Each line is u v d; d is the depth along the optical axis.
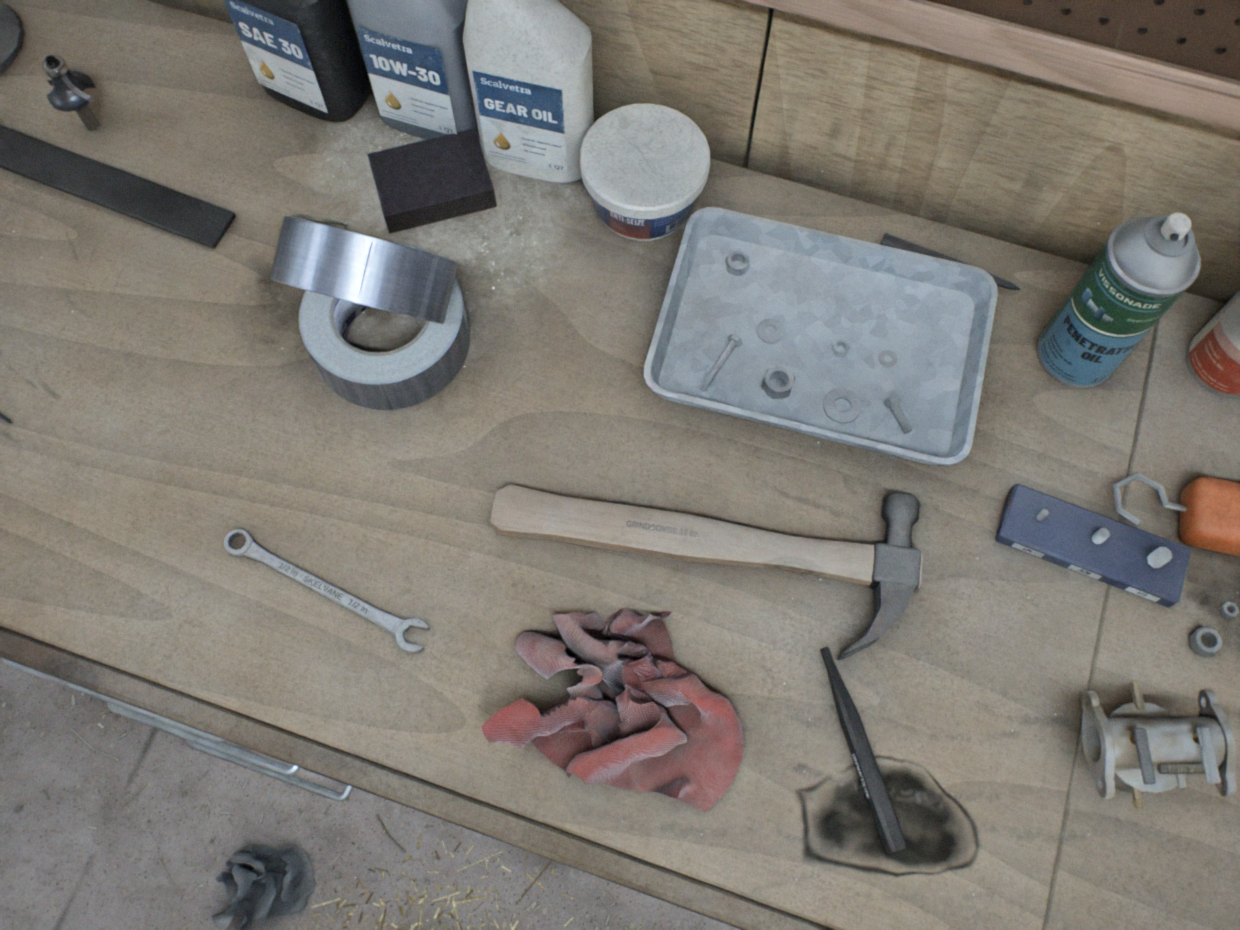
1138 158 0.885
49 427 0.934
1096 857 0.806
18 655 0.862
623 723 0.815
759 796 0.822
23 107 1.059
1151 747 0.759
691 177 0.947
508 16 0.864
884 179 1.005
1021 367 0.956
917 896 0.796
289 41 0.955
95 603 0.877
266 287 0.985
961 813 0.818
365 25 0.925
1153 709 0.799
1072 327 0.894
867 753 0.819
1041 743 0.837
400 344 0.964
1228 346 0.899
